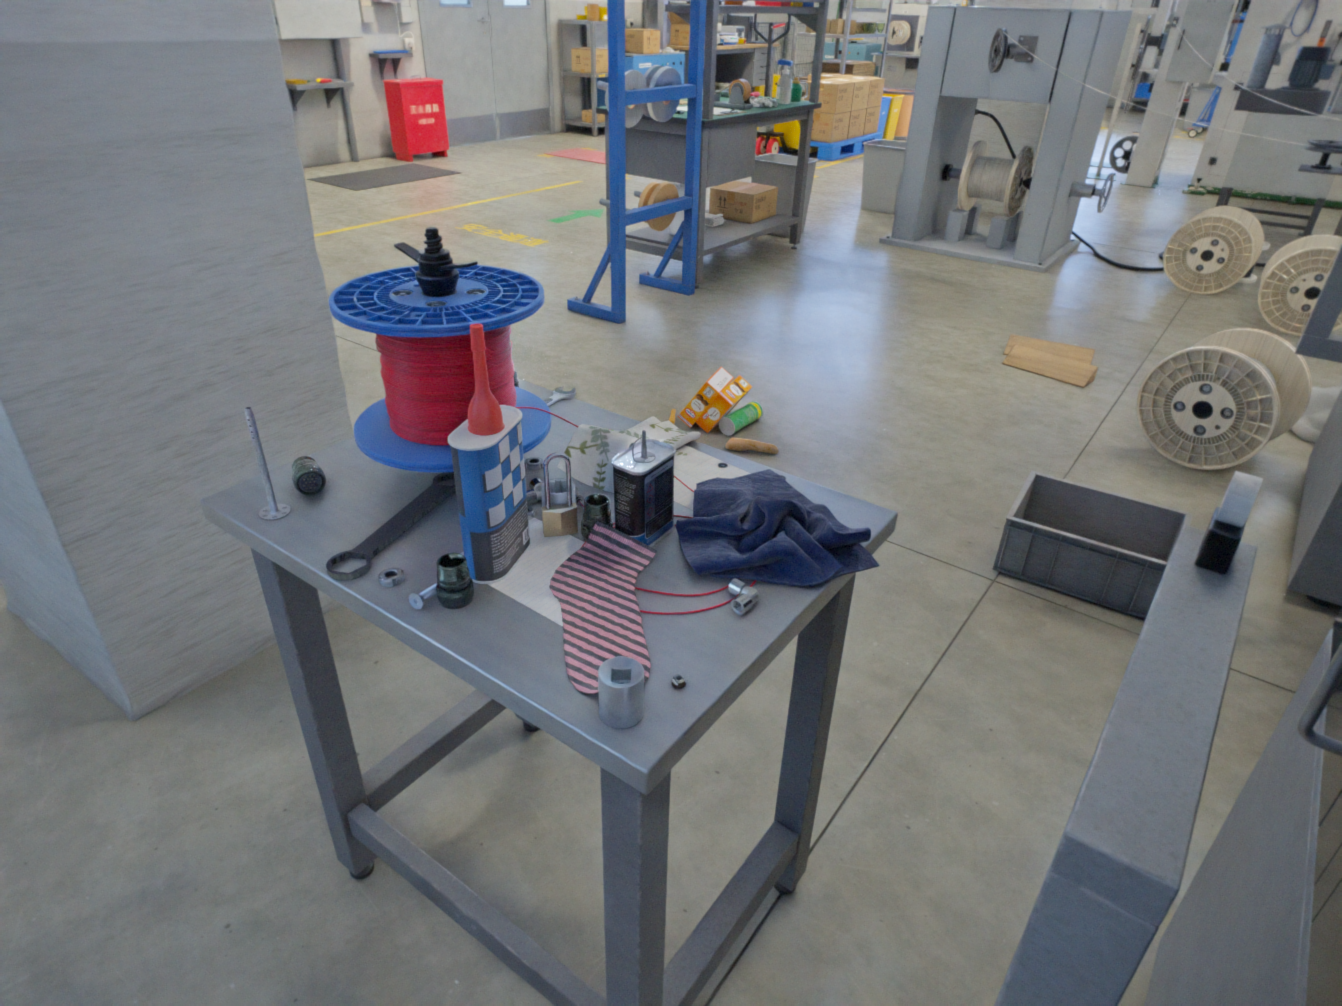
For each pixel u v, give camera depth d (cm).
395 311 95.2
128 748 163.9
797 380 330.5
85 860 143.1
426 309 96.0
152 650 168.3
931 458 276.8
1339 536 201.5
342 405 185.8
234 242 155.5
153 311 148.0
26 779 157.1
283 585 108.3
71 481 146.2
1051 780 163.1
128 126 136.2
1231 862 102.6
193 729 168.4
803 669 115.6
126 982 126.0
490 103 805.3
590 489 108.3
